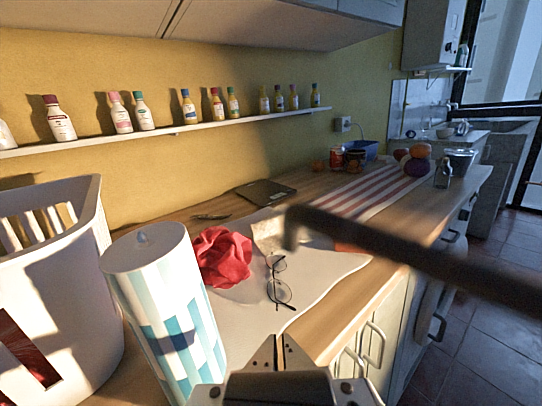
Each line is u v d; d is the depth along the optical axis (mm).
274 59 839
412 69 1455
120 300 171
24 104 477
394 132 1590
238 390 93
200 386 115
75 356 225
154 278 166
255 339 291
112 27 496
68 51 500
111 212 623
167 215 707
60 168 536
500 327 1059
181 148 702
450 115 2210
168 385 210
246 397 90
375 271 381
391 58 1352
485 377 886
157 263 165
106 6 407
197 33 591
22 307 184
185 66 655
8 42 445
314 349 272
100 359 248
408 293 537
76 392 237
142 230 214
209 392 109
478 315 1126
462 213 696
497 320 1092
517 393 830
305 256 439
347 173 903
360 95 1240
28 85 474
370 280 364
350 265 401
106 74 549
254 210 669
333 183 812
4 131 428
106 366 257
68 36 494
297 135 1006
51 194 414
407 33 1355
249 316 325
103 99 556
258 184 847
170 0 413
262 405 87
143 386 255
